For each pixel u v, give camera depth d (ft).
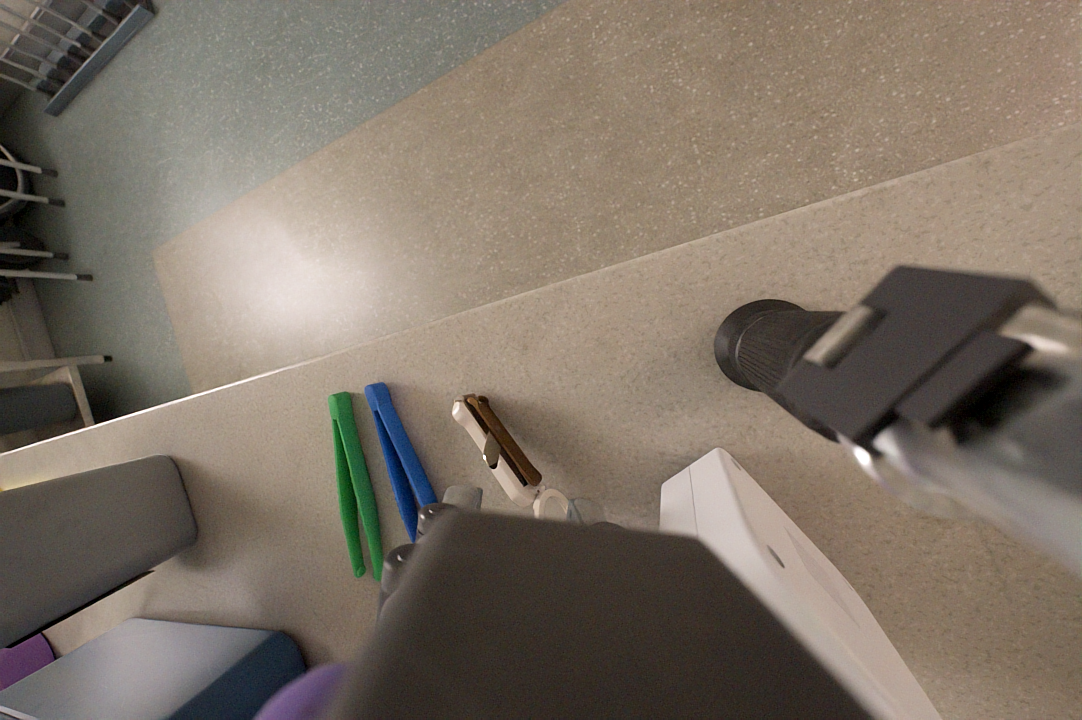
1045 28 2.097
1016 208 0.391
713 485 0.408
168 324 5.320
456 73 3.340
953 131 2.279
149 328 5.496
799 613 0.272
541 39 3.049
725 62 2.635
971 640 0.452
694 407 0.528
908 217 0.422
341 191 3.952
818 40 2.445
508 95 3.202
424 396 0.689
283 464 0.851
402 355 0.694
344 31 3.688
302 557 0.870
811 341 0.240
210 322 4.988
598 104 2.961
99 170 5.424
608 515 0.593
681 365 0.526
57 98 5.344
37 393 5.249
